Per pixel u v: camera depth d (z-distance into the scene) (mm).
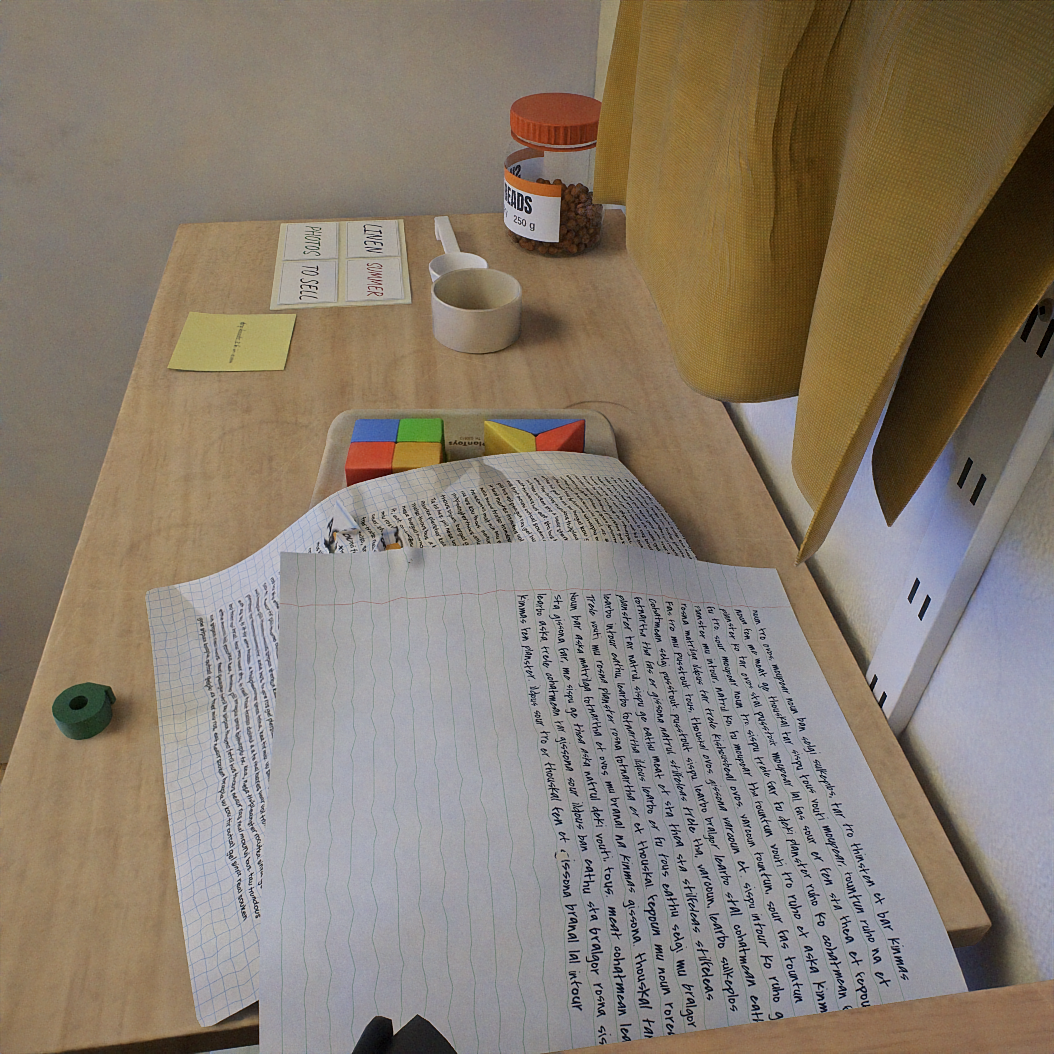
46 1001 325
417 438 514
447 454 545
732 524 522
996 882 373
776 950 344
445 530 446
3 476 987
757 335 369
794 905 355
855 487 466
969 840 390
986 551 357
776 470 565
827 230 339
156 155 794
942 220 255
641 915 341
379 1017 252
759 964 341
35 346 895
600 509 466
